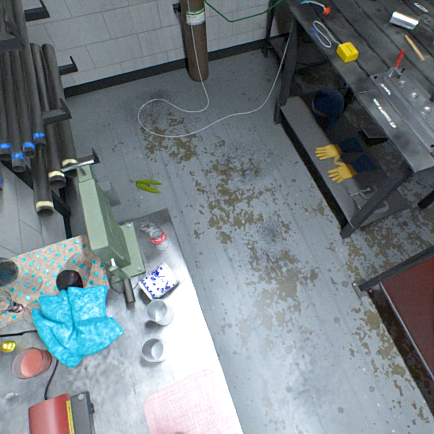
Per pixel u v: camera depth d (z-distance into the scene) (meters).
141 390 0.898
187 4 2.099
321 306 1.878
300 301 1.891
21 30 1.536
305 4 1.710
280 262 1.997
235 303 1.885
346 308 1.873
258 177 2.275
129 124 2.490
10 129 1.266
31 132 1.278
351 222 1.875
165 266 0.974
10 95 1.349
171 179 2.265
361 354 1.762
